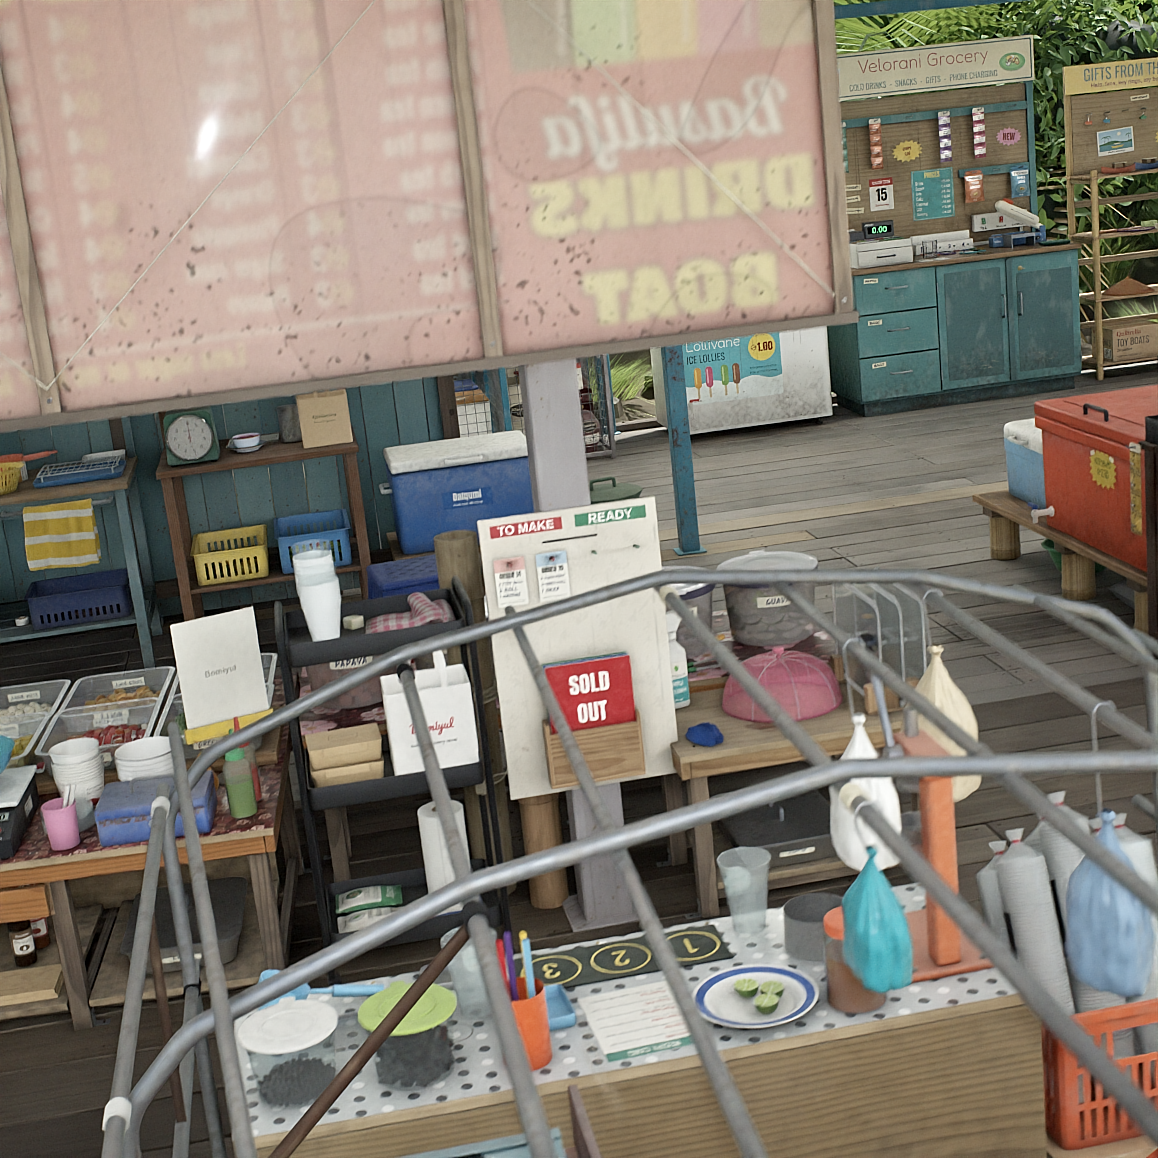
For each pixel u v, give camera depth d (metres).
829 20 2.873
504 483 6.999
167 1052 1.967
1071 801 4.744
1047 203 14.560
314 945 4.380
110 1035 4.035
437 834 4.193
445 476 6.950
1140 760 2.094
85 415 2.820
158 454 7.381
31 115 2.713
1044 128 15.494
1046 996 1.523
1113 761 2.088
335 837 4.643
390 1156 2.590
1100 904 2.395
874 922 1.957
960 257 10.292
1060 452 6.393
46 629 6.795
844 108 10.545
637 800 5.076
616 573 4.127
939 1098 2.732
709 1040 1.592
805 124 2.921
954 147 10.718
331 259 2.846
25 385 2.804
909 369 10.400
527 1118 1.545
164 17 2.711
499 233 2.877
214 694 4.218
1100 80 10.726
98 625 6.788
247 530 7.220
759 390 10.249
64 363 2.806
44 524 6.588
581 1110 2.433
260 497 7.498
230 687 4.234
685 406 7.611
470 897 1.995
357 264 2.854
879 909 1.961
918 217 10.781
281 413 6.973
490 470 6.976
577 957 2.975
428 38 2.789
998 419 9.984
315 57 2.768
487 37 2.801
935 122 10.662
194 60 2.732
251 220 2.807
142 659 7.045
